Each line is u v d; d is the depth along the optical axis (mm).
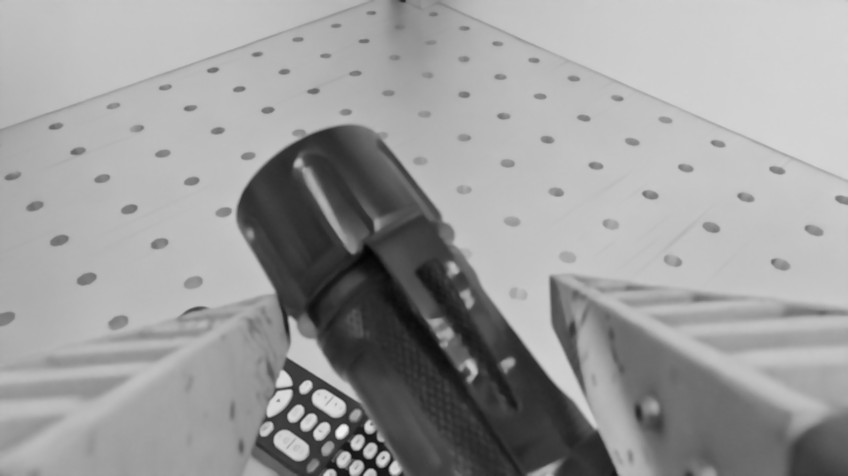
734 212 471
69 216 470
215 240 450
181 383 59
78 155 526
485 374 83
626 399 66
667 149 531
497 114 573
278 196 94
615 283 89
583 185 496
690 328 59
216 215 476
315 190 94
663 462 57
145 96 596
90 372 59
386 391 86
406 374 84
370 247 88
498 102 587
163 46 614
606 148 532
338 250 89
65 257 438
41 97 563
